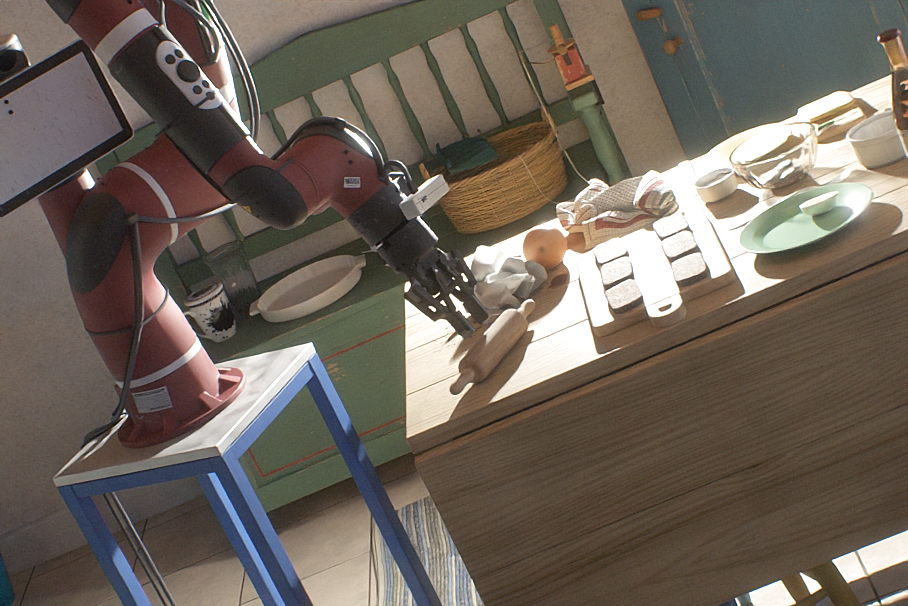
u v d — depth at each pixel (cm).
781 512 268.5
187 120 261.4
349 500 449.3
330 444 438.8
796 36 413.7
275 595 336.3
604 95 460.2
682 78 440.3
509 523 268.0
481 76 454.0
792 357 261.1
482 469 265.2
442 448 265.5
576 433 263.9
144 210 285.0
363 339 430.8
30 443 485.3
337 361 432.3
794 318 259.3
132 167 287.9
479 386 271.8
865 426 264.6
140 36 261.3
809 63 415.2
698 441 264.7
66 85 290.5
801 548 270.3
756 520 268.8
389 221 272.0
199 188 290.4
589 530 268.6
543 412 262.7
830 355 261.1
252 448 438.6
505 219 427.5
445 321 300.4
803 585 324.3
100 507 489.7
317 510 451.9
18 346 477.0
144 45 260.9
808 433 264.7
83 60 292.2
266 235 464.5
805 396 262.9
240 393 301.0
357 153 272.4
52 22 451.3
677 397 262.5
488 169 446.5
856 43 404.9
